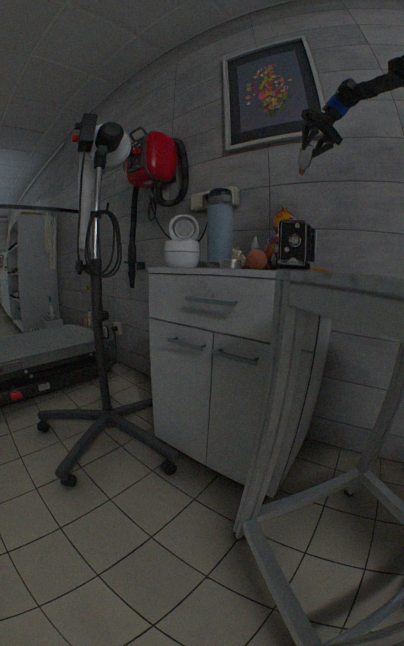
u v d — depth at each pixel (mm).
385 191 593
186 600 285
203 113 994
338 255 762
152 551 435
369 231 669
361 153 609
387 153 543
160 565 390
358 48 399
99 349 847
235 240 1031
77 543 415
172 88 1080
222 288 595
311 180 764
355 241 710
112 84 1373
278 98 732
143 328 1548
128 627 186
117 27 710
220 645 146
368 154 593
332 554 359
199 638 169
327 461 759
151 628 193
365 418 749
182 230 785
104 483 676
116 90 1440
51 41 669
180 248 704
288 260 598
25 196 3562
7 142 1863
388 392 497
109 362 1586
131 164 1063
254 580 334
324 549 385
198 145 1057
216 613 243
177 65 1014
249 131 863
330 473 692
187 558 418
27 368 1095
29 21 393
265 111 789
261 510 473
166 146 1031
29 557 312
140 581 333
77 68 1058
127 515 555
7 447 732
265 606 248
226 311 598
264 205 913
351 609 157
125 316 1664
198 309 655
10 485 549
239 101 848
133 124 1350
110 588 295
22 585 212
